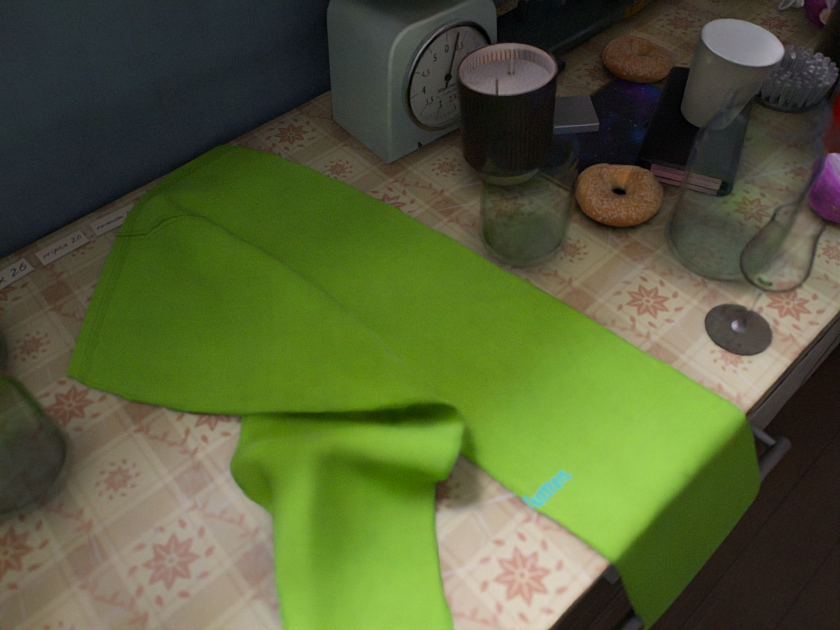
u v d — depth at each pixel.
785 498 1.332
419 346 0.589
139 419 0.556
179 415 0.557
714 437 0.520
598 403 0.544
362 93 0.728
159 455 0.534
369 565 0.468
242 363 0.584
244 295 0.616
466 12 0.682
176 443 0.540
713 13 0.934
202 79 0.746
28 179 0.678
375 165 0.752
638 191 0.666
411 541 0.480
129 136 0.726
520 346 0.584
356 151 0.769
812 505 1.321
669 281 0.628
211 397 0.563
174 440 0.542
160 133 0.749
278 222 0.695
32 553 0.488
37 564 0.482
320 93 0.874
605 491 0.496
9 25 0.587
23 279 0.662
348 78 0.738
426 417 0.538
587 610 1.215
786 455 1.390
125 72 0.682
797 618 1.192
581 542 0.478
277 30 0.775
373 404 0.532
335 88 0.771
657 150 0.703
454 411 0.525
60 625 0.455
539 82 0.656
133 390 0.571
